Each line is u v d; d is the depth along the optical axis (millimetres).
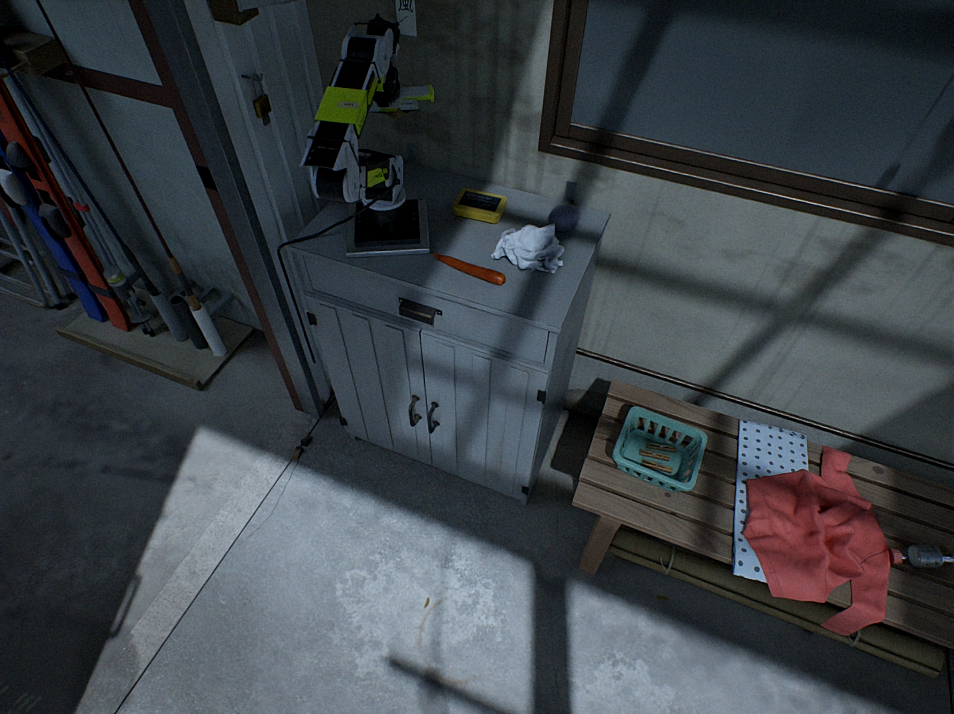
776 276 1320
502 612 1583
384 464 1868
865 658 1519
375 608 1587
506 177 1413
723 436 1460
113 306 2118
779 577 1208
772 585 1211
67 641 1526
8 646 1517
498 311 1157
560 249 1220
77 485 1811
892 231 1144
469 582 1633
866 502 1322
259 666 1493
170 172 1728
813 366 1463
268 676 1479
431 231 1307
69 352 2152
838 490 1361
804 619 1517
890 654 1465
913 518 1330
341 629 1552
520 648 1526
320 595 1607
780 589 1209
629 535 1641
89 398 2021
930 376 1351
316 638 1537
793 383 1529
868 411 1498
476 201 1331
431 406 1532
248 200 1306
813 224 1199
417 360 1397
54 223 1811
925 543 1287
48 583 1621
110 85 1553
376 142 1492
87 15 1408
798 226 1215
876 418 1505
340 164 901
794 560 1233
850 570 1236
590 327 1674
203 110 1128
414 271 1222
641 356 1678
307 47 1336
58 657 1502
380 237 1248
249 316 2175
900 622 1181
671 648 1529
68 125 1757
